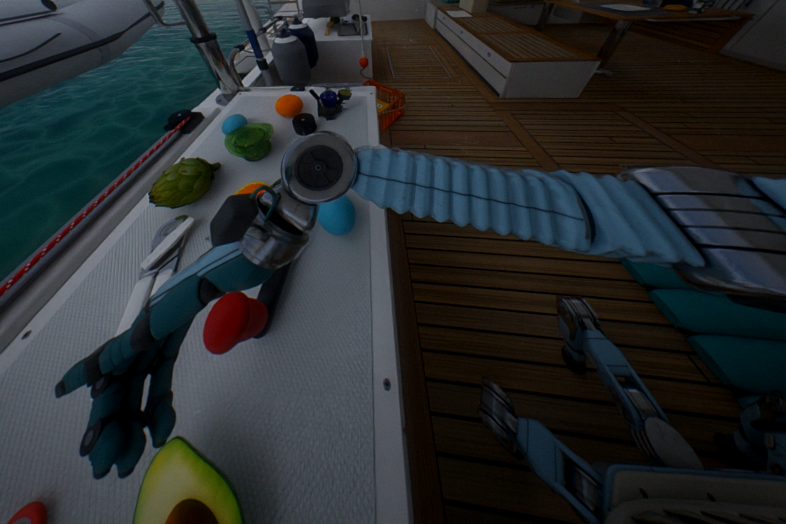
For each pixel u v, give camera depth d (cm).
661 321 66.4
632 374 47.8
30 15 105.8
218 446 20.3
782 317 61.2
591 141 126.6
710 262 15.3
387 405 21.6
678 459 39.5
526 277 77.0
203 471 17.9
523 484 47.6
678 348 61.9
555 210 18.3
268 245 16.5
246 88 79.5
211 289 15.9
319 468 19.1
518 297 72.8
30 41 95.5
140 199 46.2
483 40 183.9
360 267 31.3
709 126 130.8
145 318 15.0
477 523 44.7
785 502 35.3
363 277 30.3
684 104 148.7
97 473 11.8
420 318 70.0
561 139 129.3
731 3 191.4
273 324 26.9
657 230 16.5
